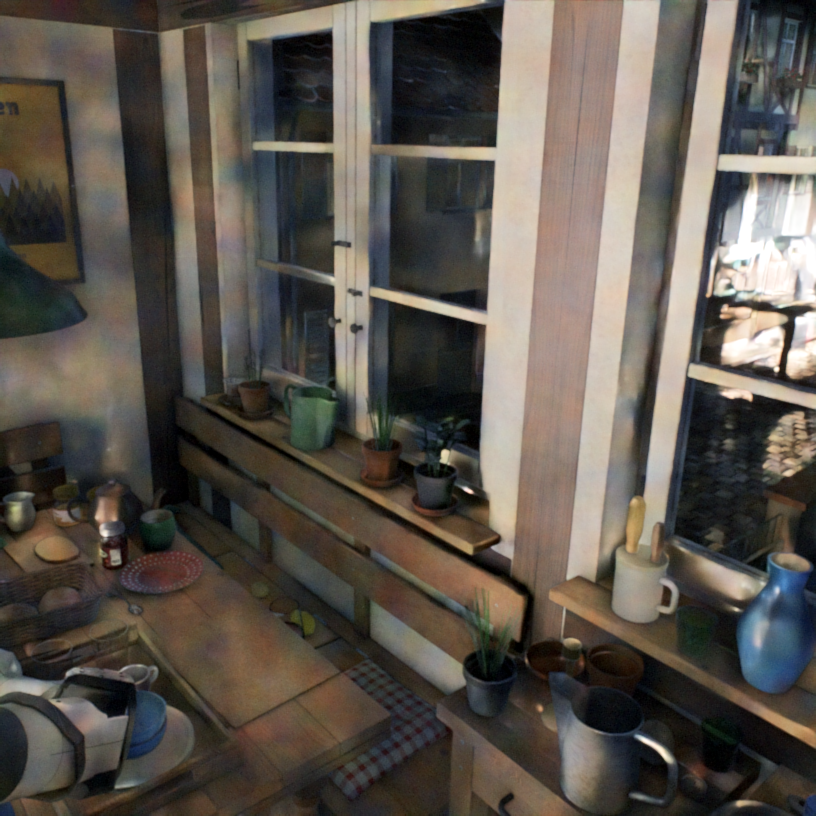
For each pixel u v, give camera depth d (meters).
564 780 1.264
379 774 1.719
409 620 1.992
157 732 1.344
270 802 1.358
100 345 2.662
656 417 1.442
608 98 1.326
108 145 2.513
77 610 1.725
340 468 2.062
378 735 1.501
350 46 1.906
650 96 1.273
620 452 1.493
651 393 1.489
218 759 1.341
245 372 2.648
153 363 2.800
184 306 2.774
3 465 2.515
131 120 2.537
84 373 2.652
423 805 1.667
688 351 1.368
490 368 1.747
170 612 1.816
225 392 2.653
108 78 2.462
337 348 2.194
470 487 1.938
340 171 2.030
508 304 1.591
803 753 1.279
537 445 1.601
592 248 1.408
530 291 1.540
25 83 2.305
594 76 1.339
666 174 1.357
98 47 2.420
